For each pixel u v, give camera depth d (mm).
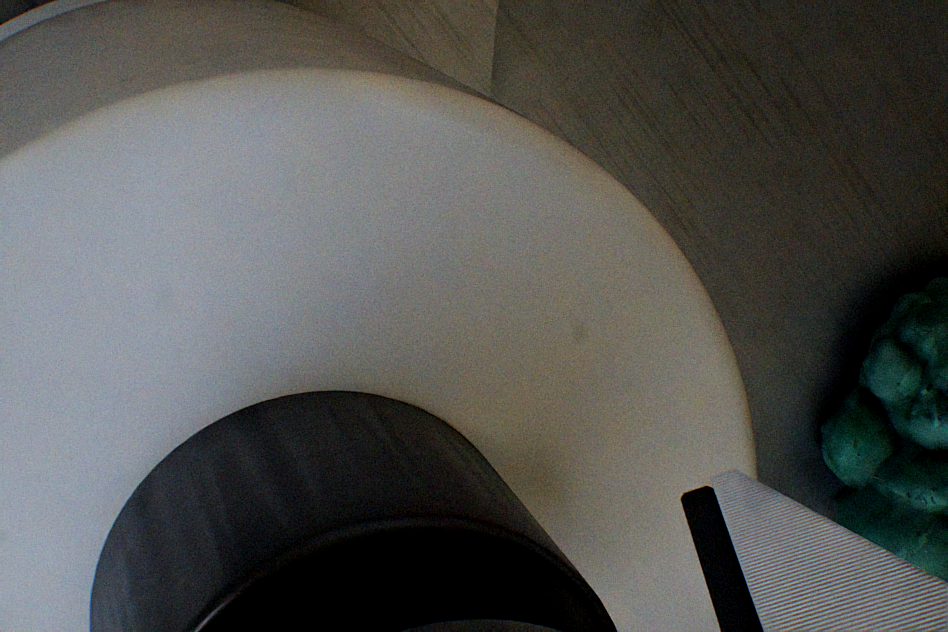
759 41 216
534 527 99
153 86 108
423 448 104
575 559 123
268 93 107
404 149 111
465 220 113
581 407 120
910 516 221
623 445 122
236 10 144
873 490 227
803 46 218
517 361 117
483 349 115
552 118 210
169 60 117
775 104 219
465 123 112
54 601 110
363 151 110
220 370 109
